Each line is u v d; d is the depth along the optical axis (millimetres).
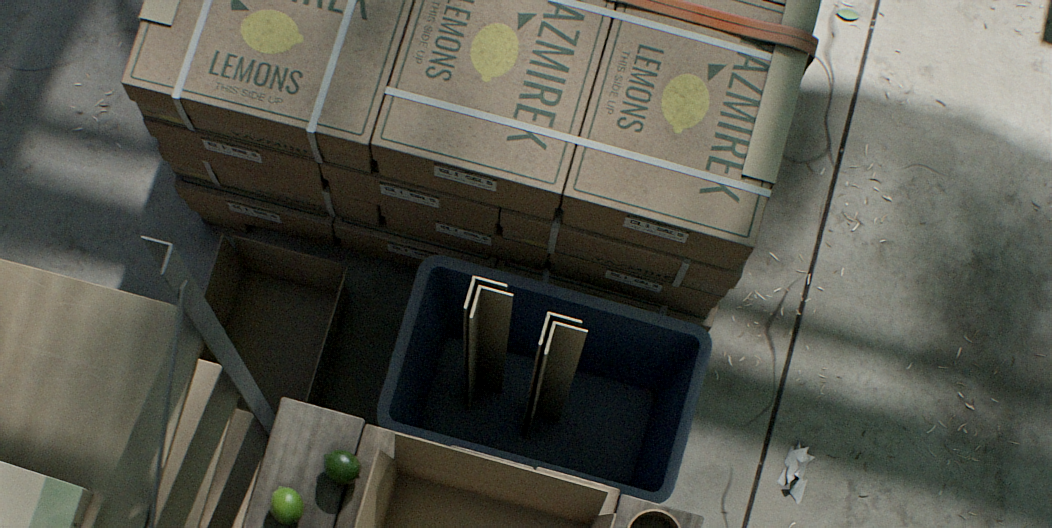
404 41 2807
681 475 3580
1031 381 3603
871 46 3680
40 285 2212
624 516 2726
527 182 2782
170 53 2805
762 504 3574
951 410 3596
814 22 2809
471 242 3239
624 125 2793
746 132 2792
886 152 3654
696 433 3589
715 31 2811
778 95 2795
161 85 2799
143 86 2799
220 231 3632
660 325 3186
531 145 2789
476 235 3163
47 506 2121
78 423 2193
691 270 2982
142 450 2189
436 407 3586
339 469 2683
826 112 3663
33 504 2122
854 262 3628
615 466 3574
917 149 3655
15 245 3628
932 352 3609
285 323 3609
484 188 2855
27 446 2190
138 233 3631
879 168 3650
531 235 3052
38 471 2186
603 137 2791
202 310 2139
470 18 2812
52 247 3628
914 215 3640
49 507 2121
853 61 3676
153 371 2200
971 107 3666
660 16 2813
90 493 2168
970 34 3684
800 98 3666
